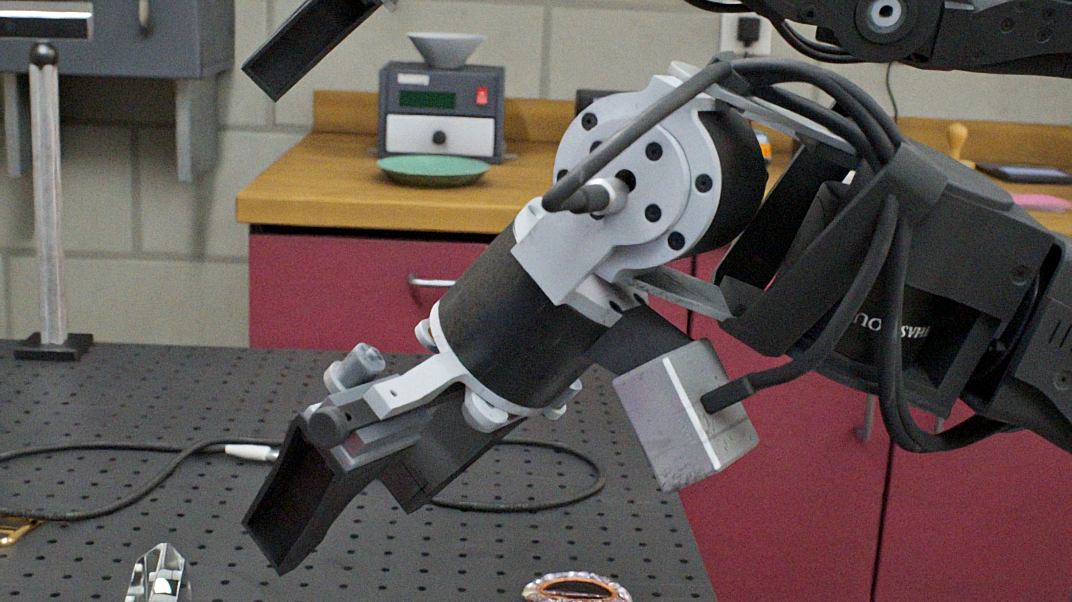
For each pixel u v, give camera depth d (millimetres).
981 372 452
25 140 2002
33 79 1210
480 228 1597
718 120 427
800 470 1699
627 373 438
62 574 832
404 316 1638
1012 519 1722
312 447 463
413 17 2138
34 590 809
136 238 2221
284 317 1636
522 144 2137
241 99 2165
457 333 459
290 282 1625
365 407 429
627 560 894
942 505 1715
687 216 412
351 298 1631
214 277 2240
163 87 2158
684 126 409
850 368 441
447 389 469
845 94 398
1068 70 740
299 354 1317
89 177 2193
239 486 986
